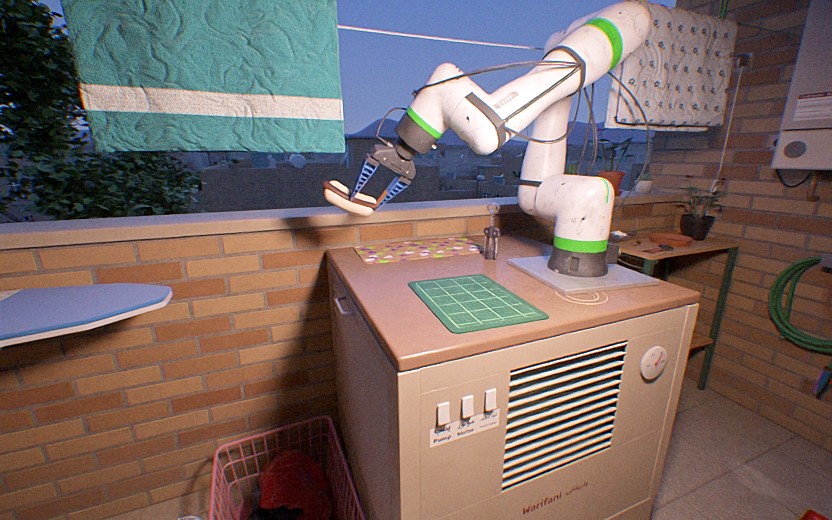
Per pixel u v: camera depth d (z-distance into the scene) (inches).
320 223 49.61
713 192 65.61
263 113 28.85
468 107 30.07
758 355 67.61
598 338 30.66
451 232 58.55
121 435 47.18
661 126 47.66
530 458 34.29
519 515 32.49
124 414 46.69
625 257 76.07
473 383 26.52
